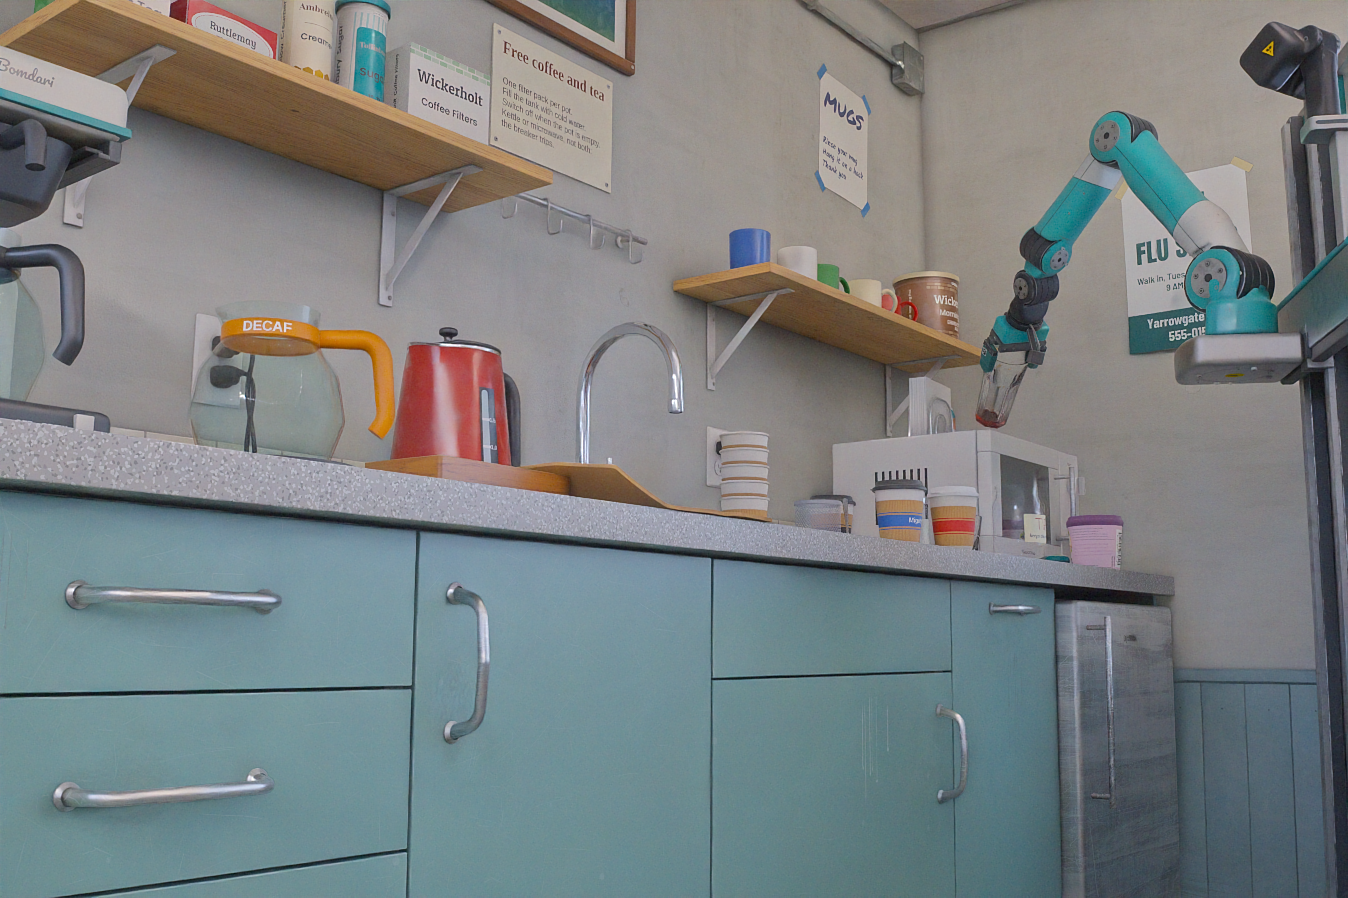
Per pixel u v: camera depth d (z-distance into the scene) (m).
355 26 1.752
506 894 1.250
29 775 0.902
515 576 1.297
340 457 1.837
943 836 1.960
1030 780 2.226
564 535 1.301
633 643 1.431
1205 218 2.099
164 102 1.612
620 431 2.325
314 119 1.667
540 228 2.204
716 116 2.647
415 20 2.017
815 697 1.711
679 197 2.523
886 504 2.163
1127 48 3.068
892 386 3.139
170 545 1.005
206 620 1.024
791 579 1.689
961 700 2.043
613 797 1.384
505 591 1.285
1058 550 2.761
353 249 1.885
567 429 2.215
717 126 2.646
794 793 1.654
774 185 2.797
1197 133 2.942
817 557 1.668
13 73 1.078
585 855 1.342
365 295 1.896
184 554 1.014
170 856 0.981
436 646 1.209
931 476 2.603
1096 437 3.007
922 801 1.917
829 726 1.732
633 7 2.429
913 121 3.353
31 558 0.917
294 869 1.067
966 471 2.558
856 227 3.066
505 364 2.111
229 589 1.042
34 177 1.113
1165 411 2.916
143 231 1.623
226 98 1.601
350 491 1.096
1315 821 2.619
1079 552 2.646
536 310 2.180
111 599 0.929
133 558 0.979
